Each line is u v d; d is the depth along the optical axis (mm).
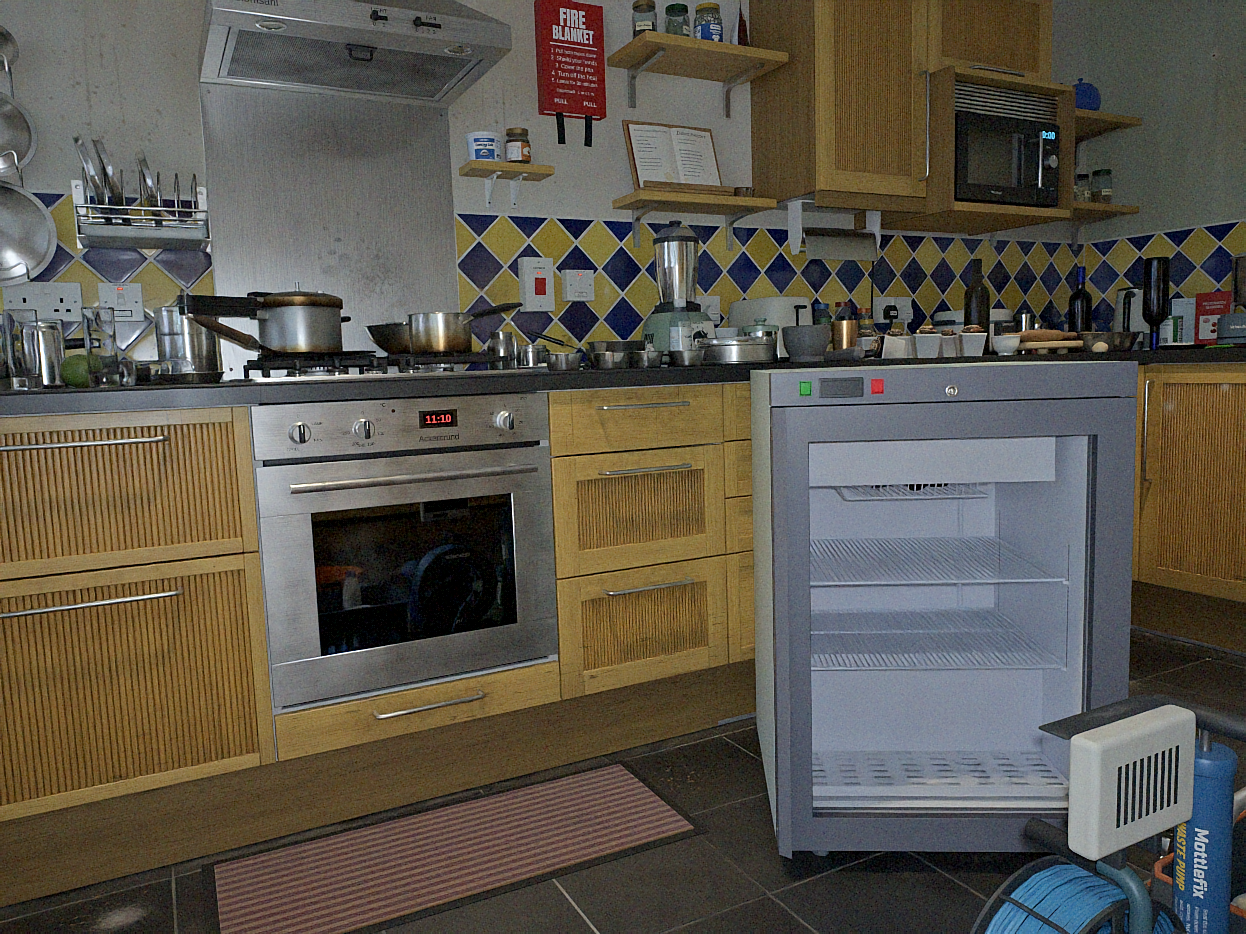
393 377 1806
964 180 2764
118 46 2060
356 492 1792
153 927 1544
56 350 1670
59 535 1566
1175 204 3317
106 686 1618
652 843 1757
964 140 2750
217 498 1677
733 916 1521
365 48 1950
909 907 1530
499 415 1909
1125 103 3452
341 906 1577
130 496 1611
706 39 2592
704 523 2186
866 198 2690
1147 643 2854
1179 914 1135
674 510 2145
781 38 2698
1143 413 2864
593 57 2549
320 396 1733
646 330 2578
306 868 1702
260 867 1710
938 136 2739
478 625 1935
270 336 2055
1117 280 3530
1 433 1513
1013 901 1022
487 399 1901
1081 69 3555
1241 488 2622
